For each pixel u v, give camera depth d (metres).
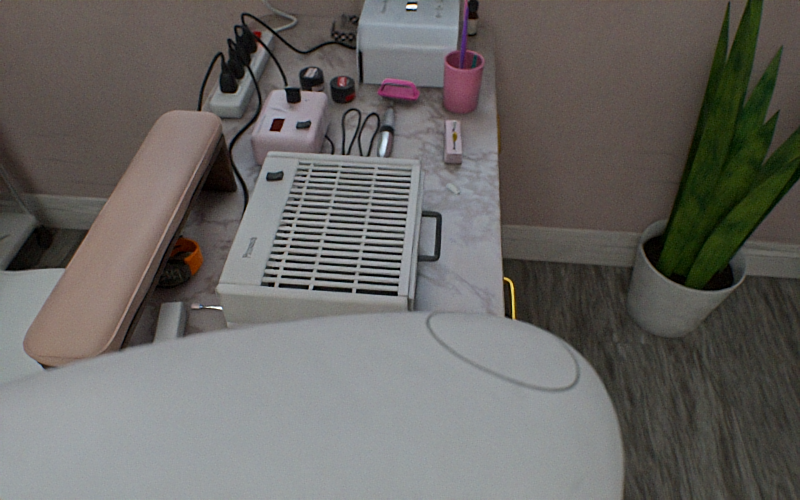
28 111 1.585
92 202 1.818
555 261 1.810
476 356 0.127
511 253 1.801
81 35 1.402
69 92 1.527
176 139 0.749
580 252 1.770
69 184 1.777
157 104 1.530
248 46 1.092
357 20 1.223
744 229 1.304
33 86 1.523
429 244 0.820
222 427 0.089
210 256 0.805
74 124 1.604
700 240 1.422
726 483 1.360
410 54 1.042
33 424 0.082
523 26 1.287
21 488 0.073
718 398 1.505
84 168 1.722
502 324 0.147
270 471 0.085
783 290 1.742
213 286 0.770
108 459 0.079
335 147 0.966
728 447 1.418
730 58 1.055
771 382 1.536
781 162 1.192
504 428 0.109
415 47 1.034
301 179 0.800
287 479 0.085
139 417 0.087
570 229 1.721
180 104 1.523
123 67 1.457
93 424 0.084
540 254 1.793
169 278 0.759
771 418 1.469
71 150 1.675
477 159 0.946
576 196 1.630
